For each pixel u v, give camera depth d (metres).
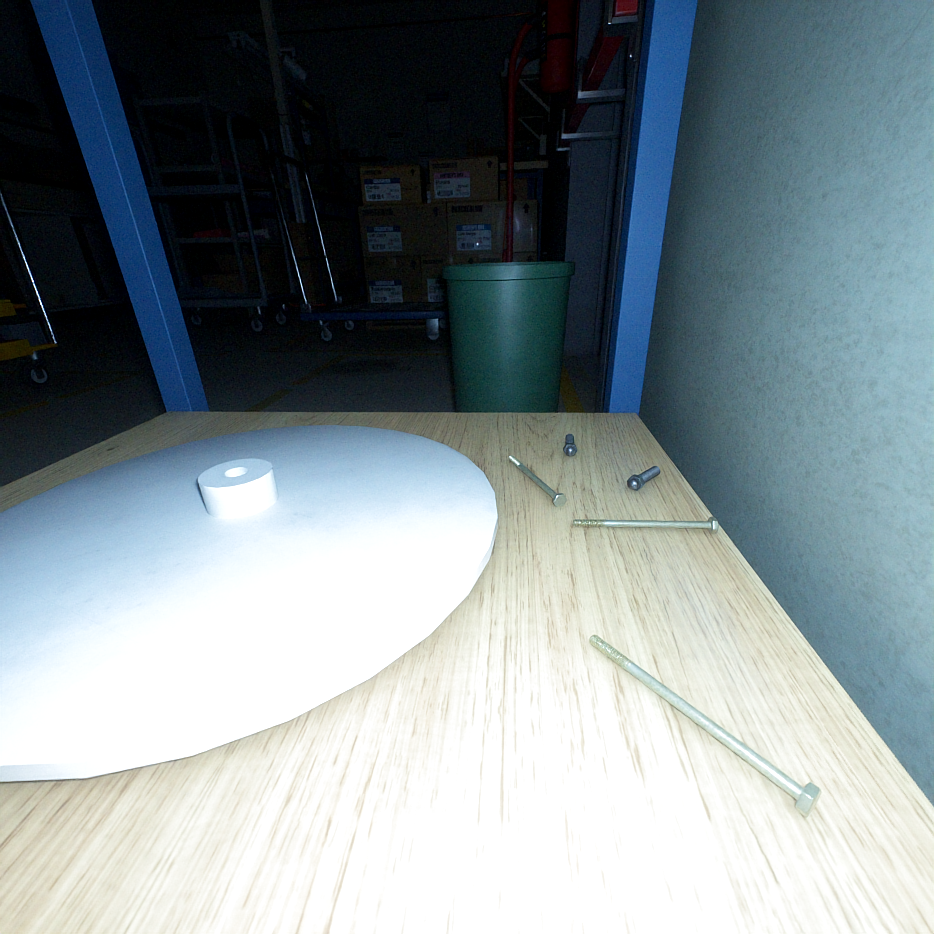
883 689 0.251
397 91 5.584
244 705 0.206
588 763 0.199
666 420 0.601
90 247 4.180
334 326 2.918
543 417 0.609
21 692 0.215
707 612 0.278
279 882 0.165
